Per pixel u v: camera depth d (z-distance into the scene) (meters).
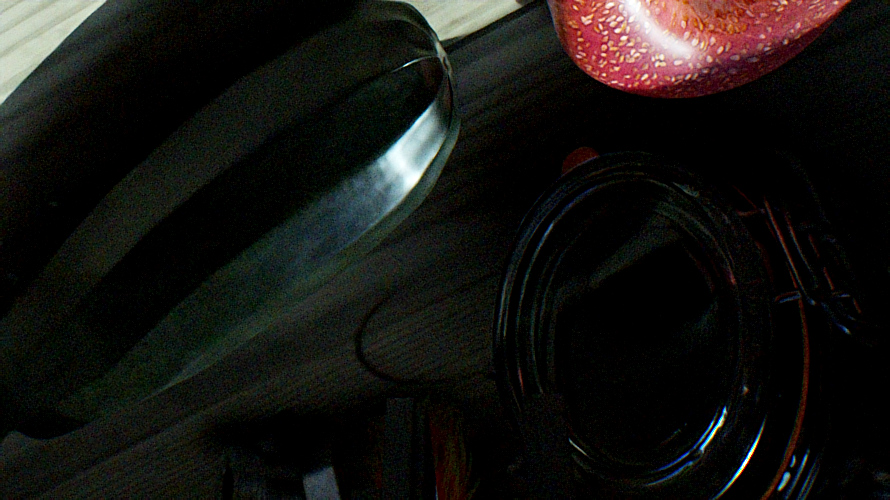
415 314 0.463
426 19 0.345
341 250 0.311
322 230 0.307
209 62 0.346
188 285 0.322
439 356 0.489
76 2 0.321
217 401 0.493
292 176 0.303
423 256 0.435
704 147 0.409
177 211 0.320
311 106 0.301
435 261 0.439
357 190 0.302
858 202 0.444
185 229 0.320
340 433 0.526
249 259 0.313
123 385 0.350
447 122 0.306
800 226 0.351
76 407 0.365
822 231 0.364
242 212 0.310
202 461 0.527
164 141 0.331
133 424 0.495
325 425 0.519
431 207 0.414
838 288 0.340
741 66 0.329
